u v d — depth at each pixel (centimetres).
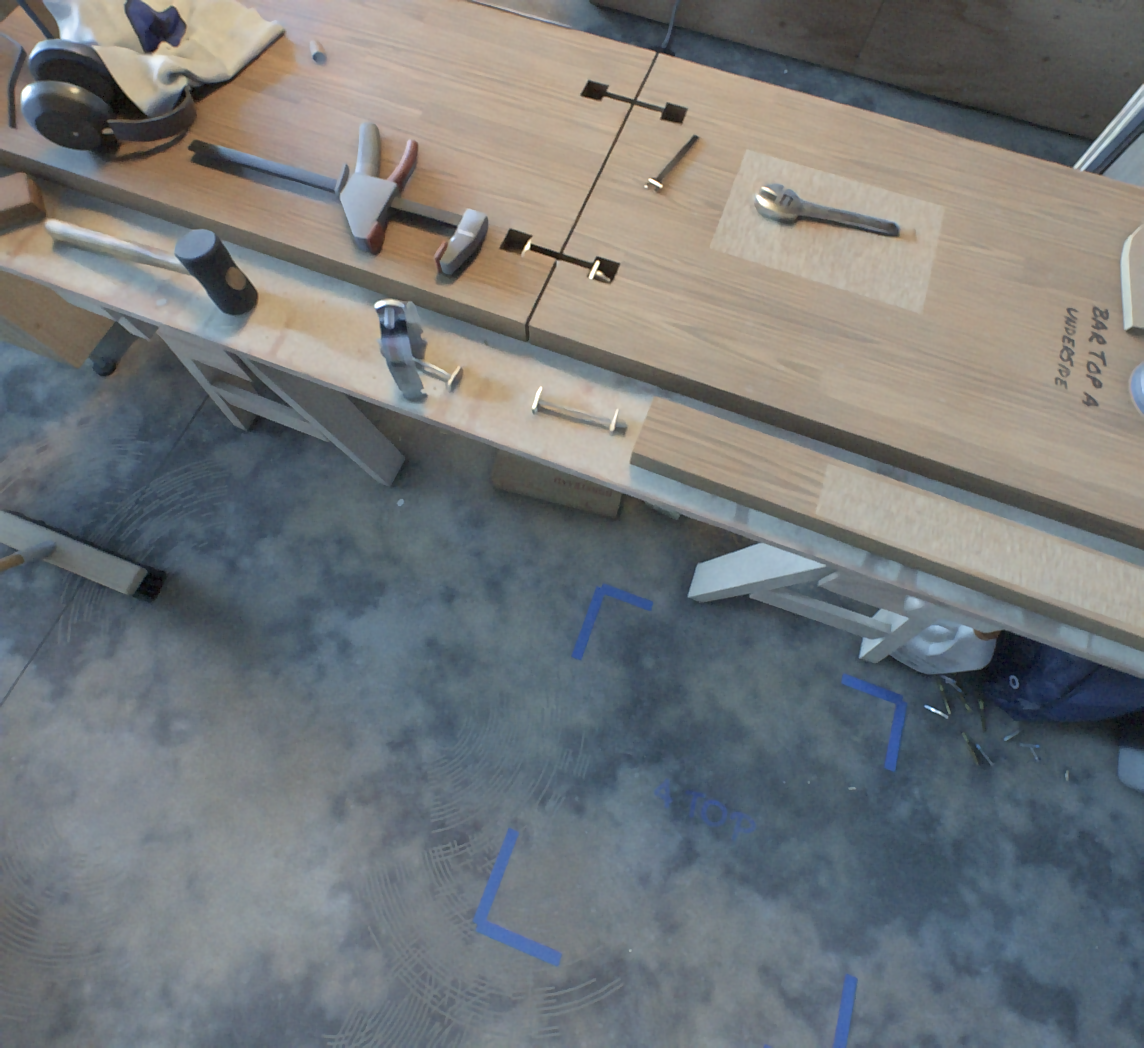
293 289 85.9
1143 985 124.8
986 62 196.9
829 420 75.6
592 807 134.0
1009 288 83.2
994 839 133.5
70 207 90.1
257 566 150.8
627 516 157.3
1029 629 71.6
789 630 148.1
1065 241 86.2
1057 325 81.3
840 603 150.7
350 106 92.3
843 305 81.6
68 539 141.5
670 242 84.7
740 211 86.8
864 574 73.7
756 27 211.7
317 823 131.8
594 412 80.2
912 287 82.8
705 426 75.4
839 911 128.2
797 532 75.2
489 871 129.3
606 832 132.3
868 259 84.3
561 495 150.7
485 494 158.6
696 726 140.2
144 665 142.2
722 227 85.7
